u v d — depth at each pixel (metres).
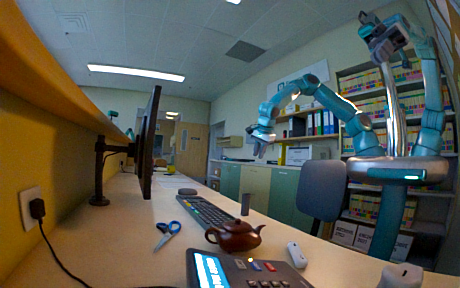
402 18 0.208
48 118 0.277
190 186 1.204
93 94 4.454
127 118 4.954
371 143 0.609
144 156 0.433
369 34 0.558
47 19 1.293
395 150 0.538
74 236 0.282
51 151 0.306
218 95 5.471
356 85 1.414
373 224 1.200
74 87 0.208
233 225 0.370
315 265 0.280
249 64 3.384
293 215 1.848
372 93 1.289
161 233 0.421
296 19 1.886
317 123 1.899
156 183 1.188
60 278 0.138
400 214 0.579
